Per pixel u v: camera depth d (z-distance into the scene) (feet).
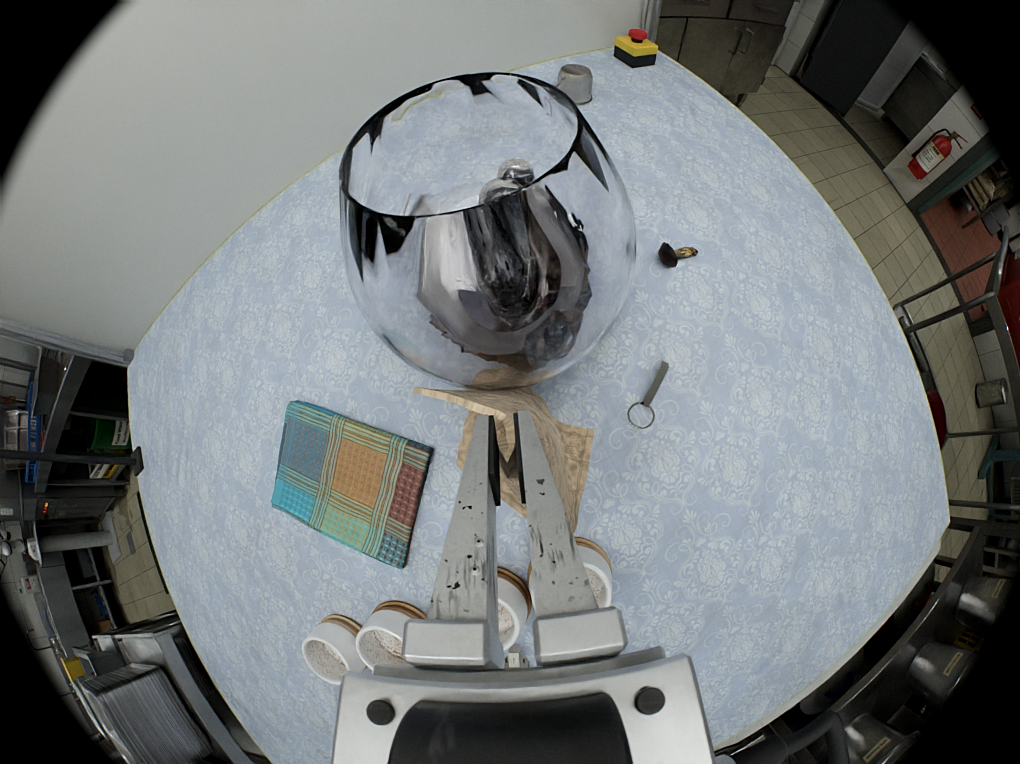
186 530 1.436
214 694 2.103
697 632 1.035
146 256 1.335
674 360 1.240
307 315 1.501
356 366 1.412
